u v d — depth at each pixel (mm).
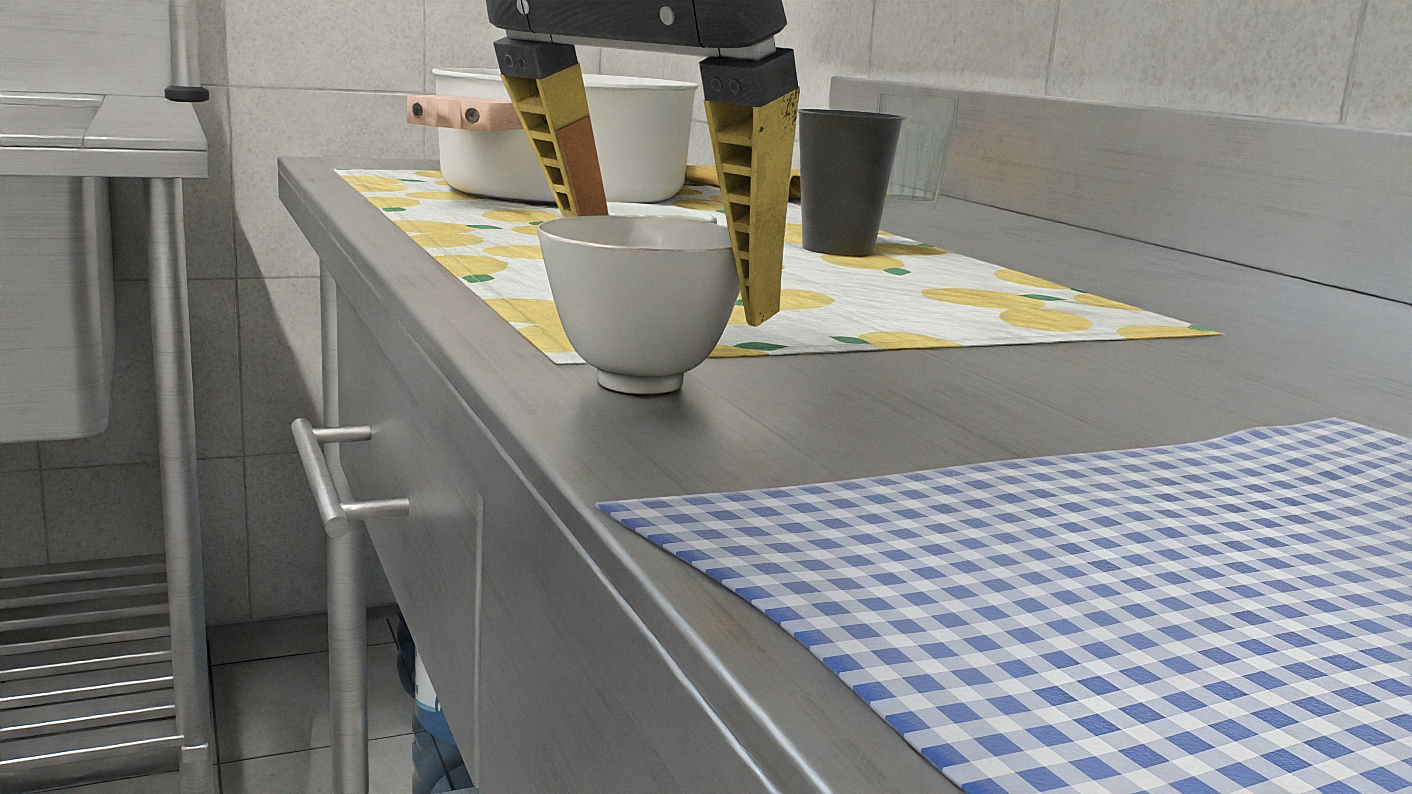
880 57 1299
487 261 689
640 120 918
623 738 341
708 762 264
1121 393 495
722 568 302
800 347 534
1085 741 235
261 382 2044
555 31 424
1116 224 964
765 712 241
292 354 2051
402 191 959
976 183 1127
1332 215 786
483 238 764
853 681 251
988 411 458
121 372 1955
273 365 2044
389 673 2040
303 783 1731
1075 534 340
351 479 848
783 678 254
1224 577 317
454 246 730
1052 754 230
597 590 329
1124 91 974
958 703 245
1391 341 631
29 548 1973
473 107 836
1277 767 231
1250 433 438
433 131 2041
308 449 702
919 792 217
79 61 1800
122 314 1932
